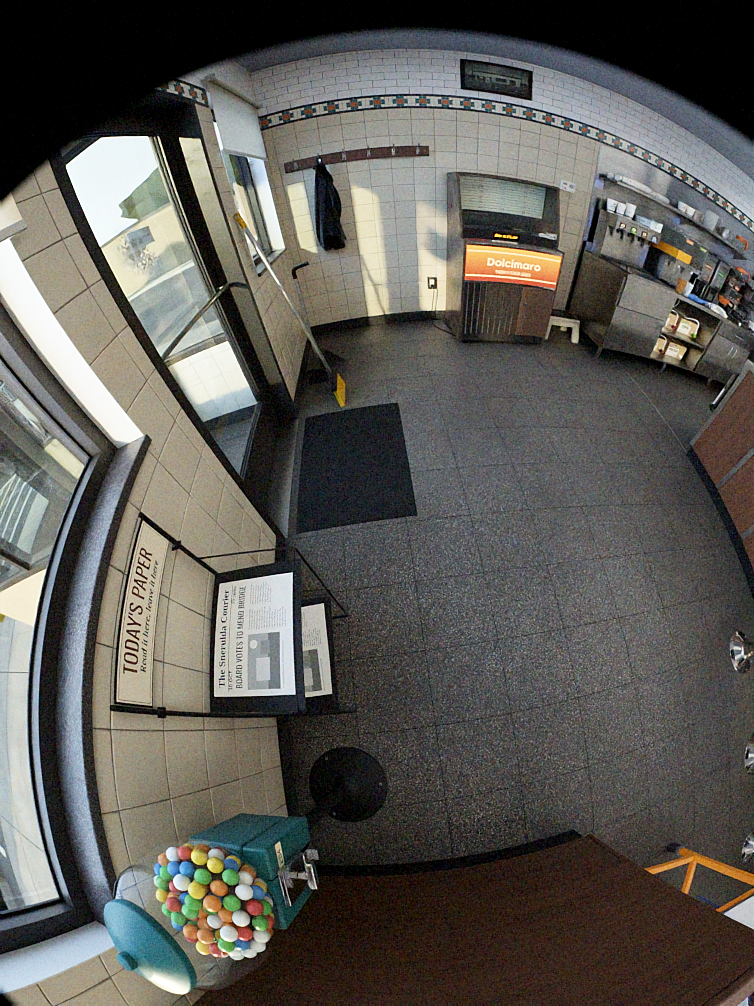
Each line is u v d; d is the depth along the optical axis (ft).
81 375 1.019
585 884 1.993
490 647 4.243
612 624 4.258
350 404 5.992
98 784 1.031
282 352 4.918
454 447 5.434
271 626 2.475
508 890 2.297
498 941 1.522
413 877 2.896
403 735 3.908
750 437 3.408
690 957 0.569
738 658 3.800
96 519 1.465
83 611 1.242
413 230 4.606
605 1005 0.544
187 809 1.709
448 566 4.654
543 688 4.022
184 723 2.003
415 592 4.541
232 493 3.260
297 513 5.077
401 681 4.142
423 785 3.679
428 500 5.051
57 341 0.696
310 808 3.597
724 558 4.542
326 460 5.438
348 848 3.396
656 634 4.160
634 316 5.018
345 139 1.798
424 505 5.021
